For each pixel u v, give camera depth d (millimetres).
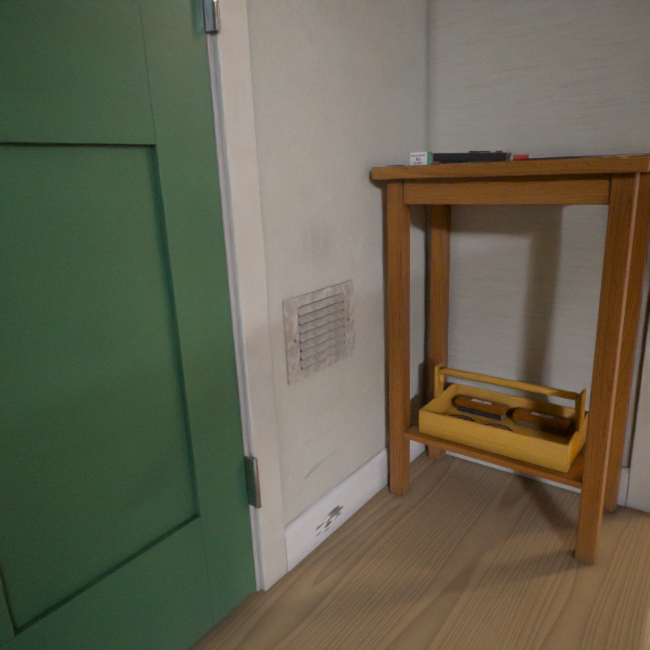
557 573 1087
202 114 813
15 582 692
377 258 1263
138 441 813
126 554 823
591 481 1063
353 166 1139
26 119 620
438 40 1303
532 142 1231
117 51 695
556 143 1202
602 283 965
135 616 838
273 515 1056
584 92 1146
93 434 752
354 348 1227
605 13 1091
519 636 945
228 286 907
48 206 663
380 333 1319
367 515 1294
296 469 1119
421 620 987
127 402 789
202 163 825
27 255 651
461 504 1321
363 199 1185
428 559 1140
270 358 988
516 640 937
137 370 796
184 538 897
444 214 1340
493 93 1257
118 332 762
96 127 686
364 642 946
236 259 892
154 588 860
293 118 973
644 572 1080
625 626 957
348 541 1206
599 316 981
